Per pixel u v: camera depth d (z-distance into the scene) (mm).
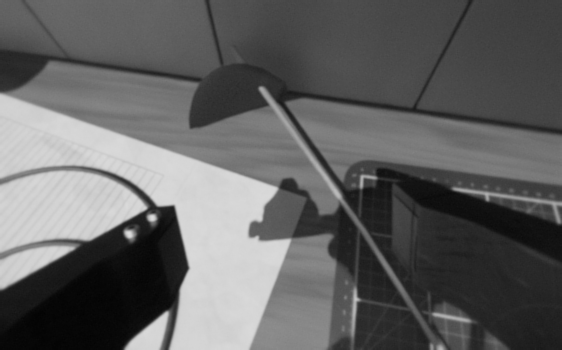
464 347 190
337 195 211
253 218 241
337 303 206
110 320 72
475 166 258
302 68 280
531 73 232
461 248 71
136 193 251
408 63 249
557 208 233
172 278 90
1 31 332
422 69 251
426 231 78
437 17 213
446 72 248
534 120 269
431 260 79
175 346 199
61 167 266
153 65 323
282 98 305
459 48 228
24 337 53
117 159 275
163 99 311
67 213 250
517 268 59
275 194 251
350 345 193
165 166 269
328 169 262
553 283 53
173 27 273
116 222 244
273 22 246
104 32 298
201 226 240
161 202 251
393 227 99
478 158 261
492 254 64
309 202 247
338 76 278
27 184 265
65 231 242
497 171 255
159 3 255
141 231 82
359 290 209
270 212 243
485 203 75
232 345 198
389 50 243
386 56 248
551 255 53
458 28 217
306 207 245
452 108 279
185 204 250
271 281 217
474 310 71
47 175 269
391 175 253
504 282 62
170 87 319
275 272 220
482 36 217
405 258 91
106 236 81
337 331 197
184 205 249
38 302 57
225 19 254
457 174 251
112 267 72
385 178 252
